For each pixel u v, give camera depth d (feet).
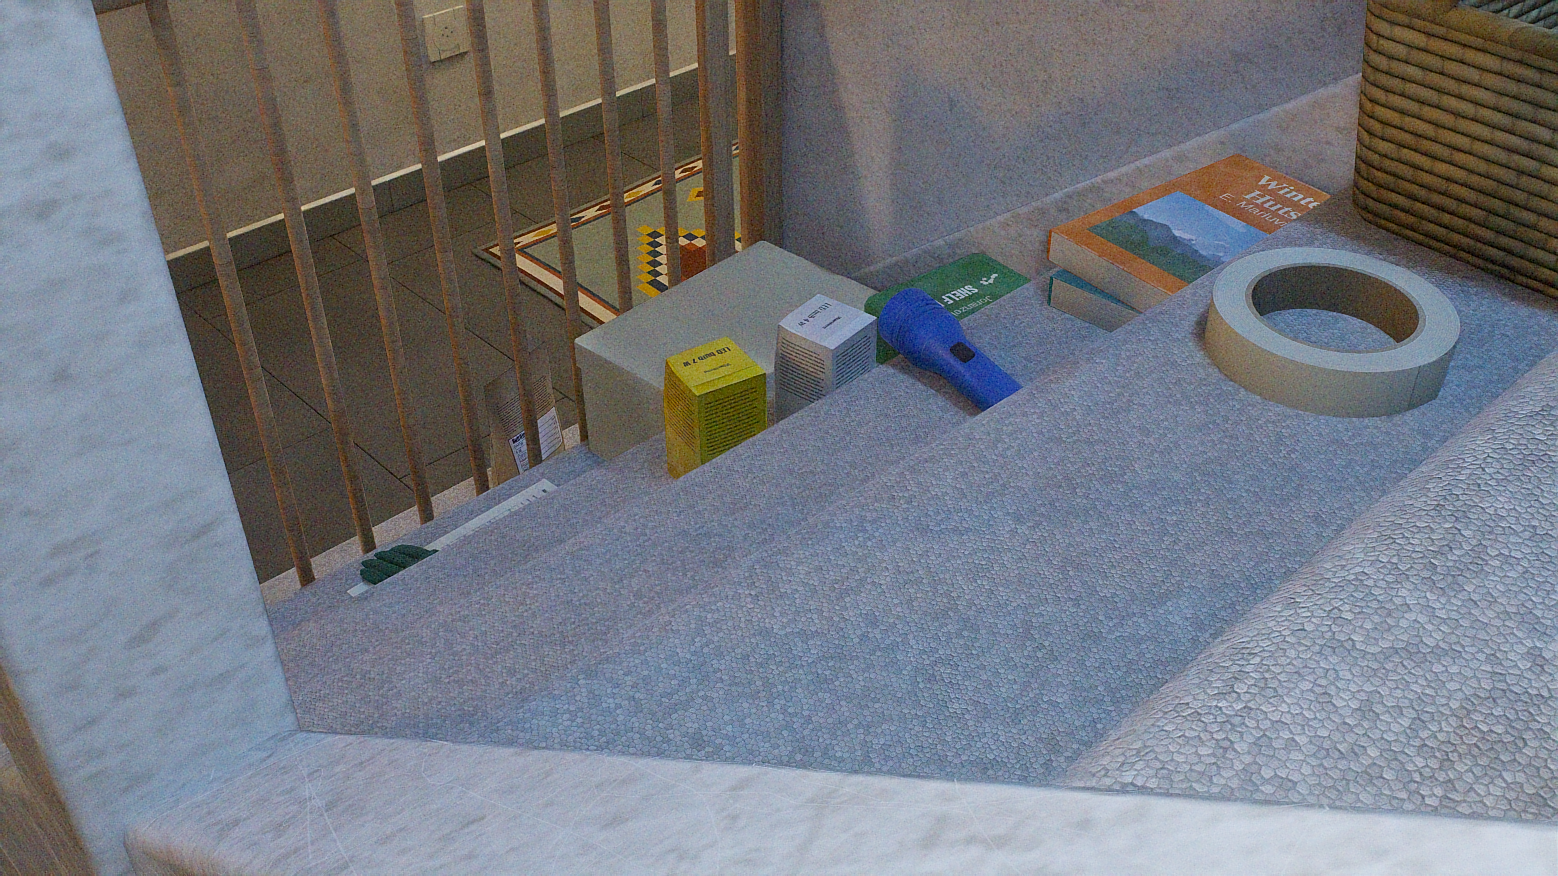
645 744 1.721
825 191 5.582
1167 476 2.118
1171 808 0.547
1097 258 3.532
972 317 3.630
